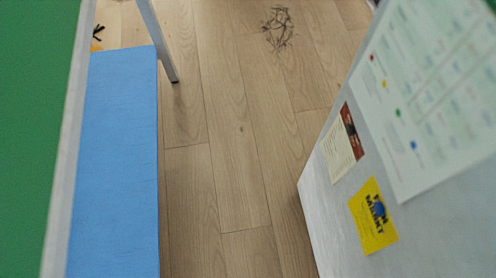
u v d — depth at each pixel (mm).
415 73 331
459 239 304
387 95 395
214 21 1582
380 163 448
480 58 244
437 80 299
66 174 390
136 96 1110
